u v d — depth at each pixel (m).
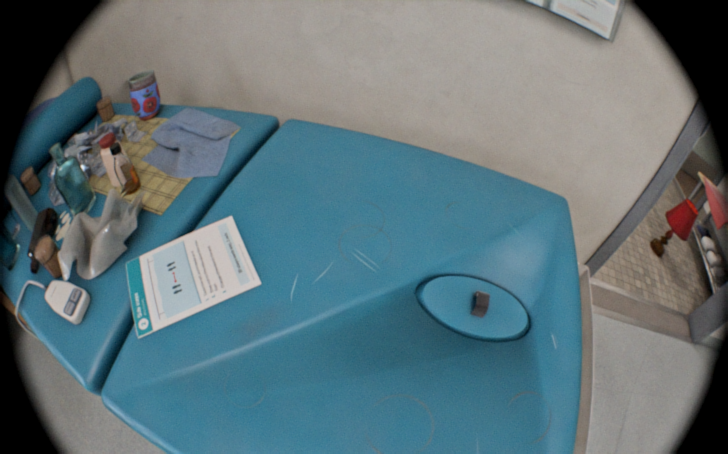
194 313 0.398
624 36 0.407
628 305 1.154
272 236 0.485
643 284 1.235
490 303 0.447
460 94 0.700
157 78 0.864
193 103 0.931
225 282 0.429
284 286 0.437
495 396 0.368
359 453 0.319
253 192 0.535
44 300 0.359
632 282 1.235
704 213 1.500
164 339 0.370
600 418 0.853
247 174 0.561
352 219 0.517
